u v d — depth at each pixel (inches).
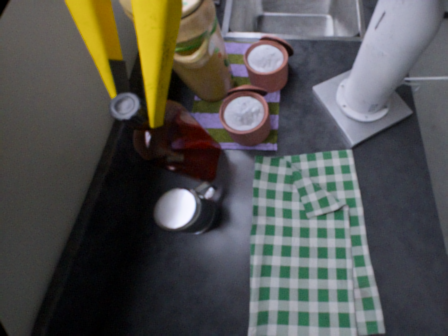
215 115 17.04
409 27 9.35
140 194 14.44
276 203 14.76
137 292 12.94
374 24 10.62
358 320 12.55
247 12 27.96
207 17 11.45
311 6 33.35
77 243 10.59
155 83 7.27
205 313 12.60
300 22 34.04
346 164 15.90
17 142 8.88
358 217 14.58
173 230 10.61
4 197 8.54
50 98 9.95
